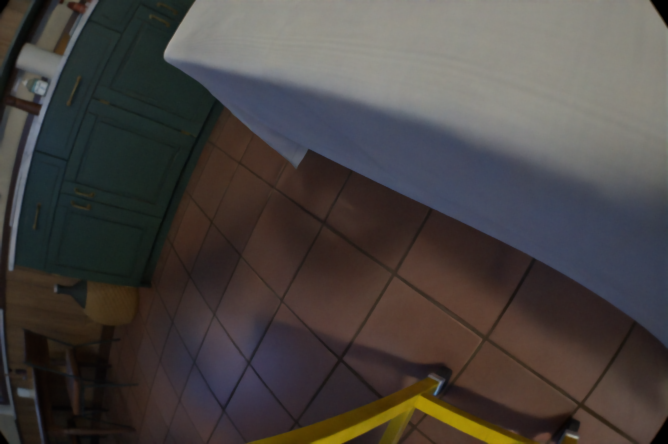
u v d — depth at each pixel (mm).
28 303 1666
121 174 1438
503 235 157
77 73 1065
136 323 1943
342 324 959
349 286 973
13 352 1639
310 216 1125
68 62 1013
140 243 1671
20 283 1583
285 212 1205
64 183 1242
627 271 62
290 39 96
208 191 1592
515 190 71
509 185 70
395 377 818
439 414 534
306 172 1182
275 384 1072
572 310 584
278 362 1084
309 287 1066
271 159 1323
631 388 437
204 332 1393
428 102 62
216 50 133
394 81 68
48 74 996
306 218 1135
